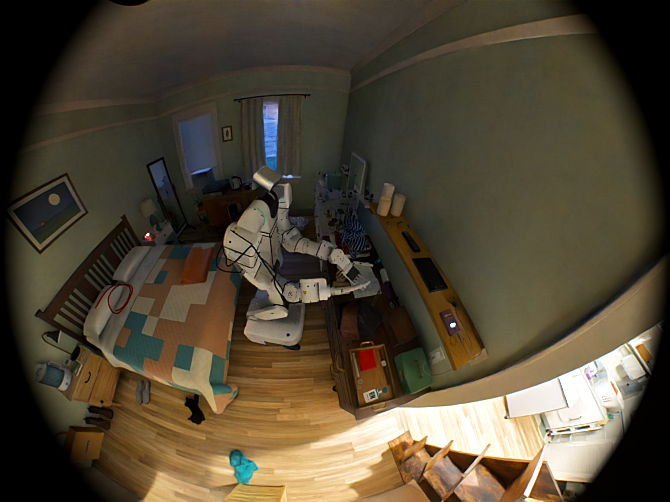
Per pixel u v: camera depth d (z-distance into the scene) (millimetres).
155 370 515
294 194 2947
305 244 941
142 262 1133
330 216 1928
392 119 983
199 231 2577
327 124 2211
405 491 381
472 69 276
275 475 510
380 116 1149
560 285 154
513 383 220
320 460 683
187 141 1696
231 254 571
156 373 510
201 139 1791
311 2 330
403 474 540
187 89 1126
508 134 264
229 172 2341
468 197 512
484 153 387
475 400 342
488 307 417
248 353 1331
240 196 2295
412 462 545
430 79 514
